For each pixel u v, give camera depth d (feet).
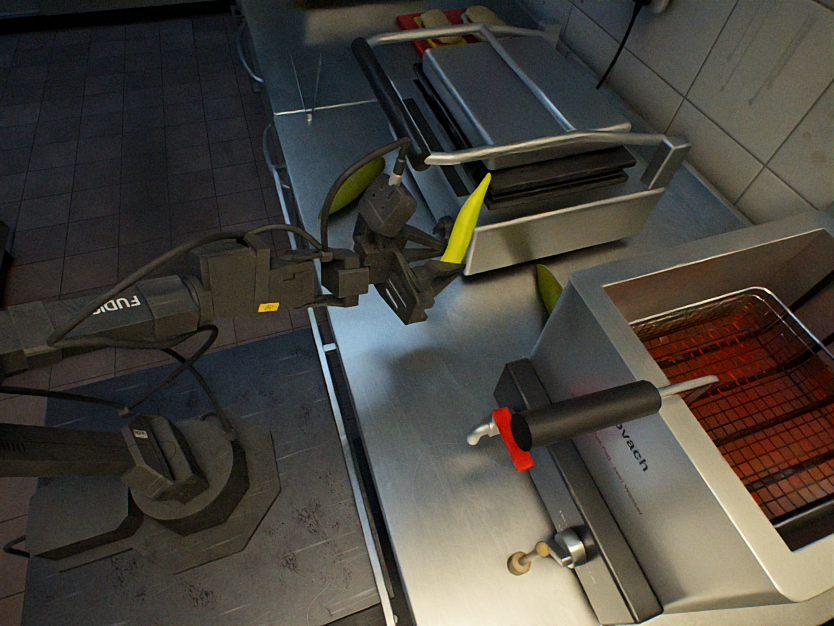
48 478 2.125
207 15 10.144
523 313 2.278
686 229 2.671
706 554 1.093
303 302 1.540
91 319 1.145
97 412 2.315
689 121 2.763
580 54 3.515
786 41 2.172
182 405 2.354
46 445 1.349
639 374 1.190
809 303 1.643
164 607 1.860
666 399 1.152
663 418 1.125
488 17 3.722
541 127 2.091
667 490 1.172
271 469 2.161
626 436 1.281
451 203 2.246
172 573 1.904
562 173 2.115
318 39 3.793
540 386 1.687
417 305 1.578
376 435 1.892
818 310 1.620
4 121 7.674
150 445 1.676
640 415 0.993
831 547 0.969
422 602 1.564
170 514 1.813
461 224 1.840
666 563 1.248
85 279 5.865
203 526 1.959
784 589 0.921
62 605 1.850
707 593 1.121
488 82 2.296
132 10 9.703
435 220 2.629
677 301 1.635
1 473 1.235
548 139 1.941
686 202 2.798
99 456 1.476
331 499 2.123
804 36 2.098
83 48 9.126
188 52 9.200
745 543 0.973
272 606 1.877
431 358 2.110
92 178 6.957
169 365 2.481
